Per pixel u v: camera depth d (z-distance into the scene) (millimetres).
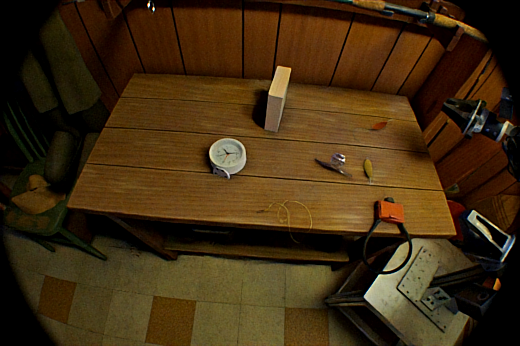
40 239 1079
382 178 613
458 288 649
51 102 640
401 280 797
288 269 1255
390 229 539
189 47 704
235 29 649
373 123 716
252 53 714
